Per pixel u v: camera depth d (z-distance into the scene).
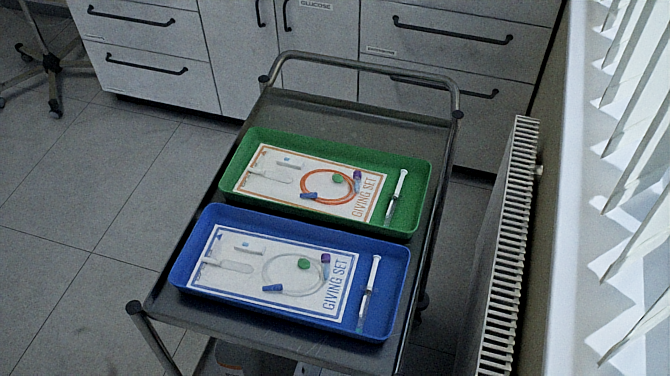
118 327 1.757
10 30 2.807
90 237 1.980
